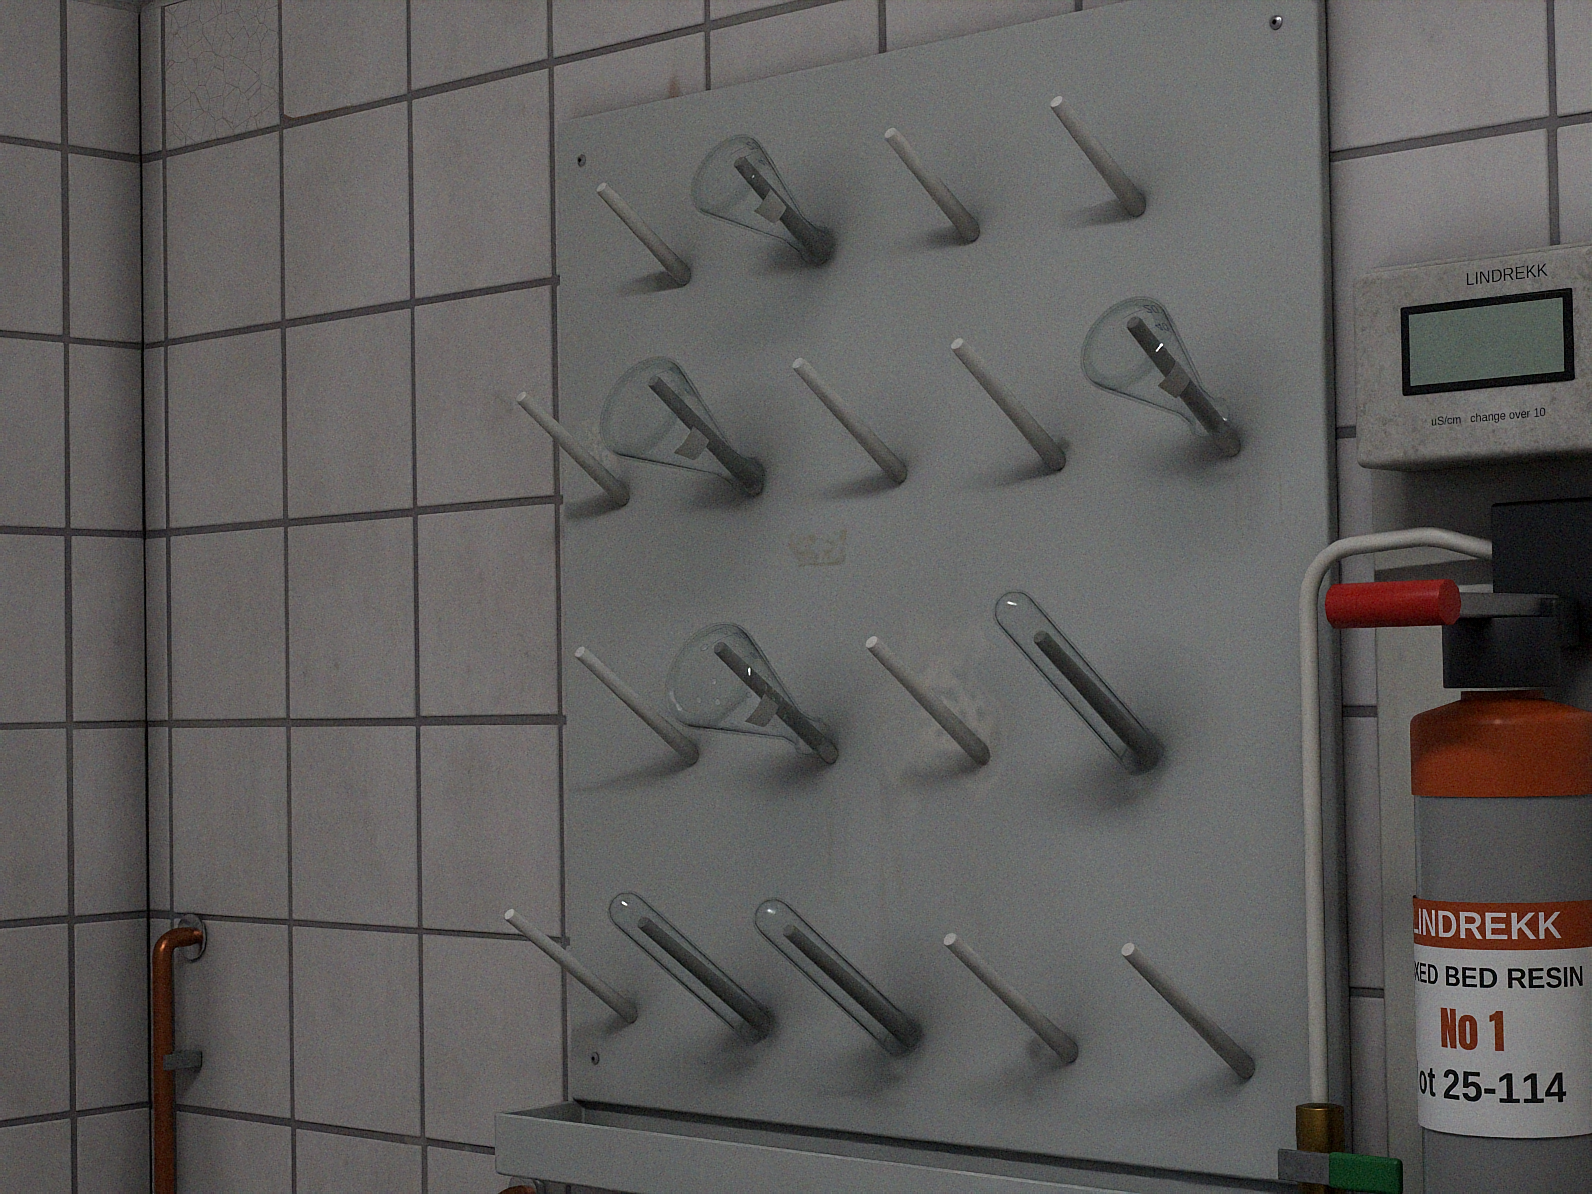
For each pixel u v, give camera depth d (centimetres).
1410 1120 152.9
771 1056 183.5
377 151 213.1
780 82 184.1
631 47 195.4
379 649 212.2
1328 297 157.4
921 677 175.6
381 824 211.9
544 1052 199.8
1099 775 166.5
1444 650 142.9
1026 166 170.7
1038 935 169.4
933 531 175.1
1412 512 153.3
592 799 194.8
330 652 216.0
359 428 214.1
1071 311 168.3
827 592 180.8
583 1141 184.7
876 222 178.5
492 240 204.5
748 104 185.9
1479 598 139.1
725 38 189.3
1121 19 166.2
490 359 204.4
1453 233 153.2
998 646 171.6
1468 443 145.7
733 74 188.8
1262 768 159.1
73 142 228.6
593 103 197.6
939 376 174.9
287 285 220.1
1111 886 165.9
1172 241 163.6
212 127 226.7
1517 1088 137.5
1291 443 158.1
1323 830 156.4
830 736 180.5
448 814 206.8
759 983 184.3
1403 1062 153.2
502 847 202.9
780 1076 183.0
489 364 204.5
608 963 193.6
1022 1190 161.0
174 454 229.6
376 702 212.4
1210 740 161.4
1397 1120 153.4
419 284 209.8
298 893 218.3
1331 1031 156.0
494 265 204.3
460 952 205.7
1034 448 167.8
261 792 221.5
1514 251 149.5
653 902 190.8
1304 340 157.6
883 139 178.2
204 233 227.3
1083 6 169.8
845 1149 180.3
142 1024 230.4
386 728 211.6
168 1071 224.0
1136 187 165.3
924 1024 175.1
